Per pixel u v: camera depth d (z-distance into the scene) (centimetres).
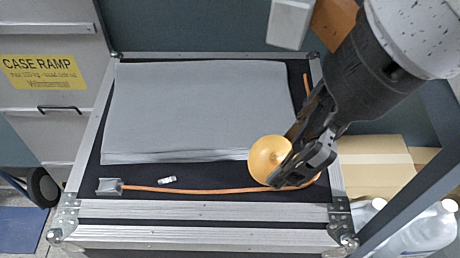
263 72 63.4
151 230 48.2
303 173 24.3
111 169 54.5
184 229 48.1
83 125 96.8
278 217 48.9
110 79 66.7
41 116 94.2
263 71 63.3
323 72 20.4
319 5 17.1
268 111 59.0
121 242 47.7
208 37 76.5
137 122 58.3
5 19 70.0
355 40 17.5
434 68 15.7
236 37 76.3
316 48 78.3
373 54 17.0
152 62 64.2
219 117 58.7
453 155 33.8
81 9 67.7
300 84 65.0
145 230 48.2
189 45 78.6
